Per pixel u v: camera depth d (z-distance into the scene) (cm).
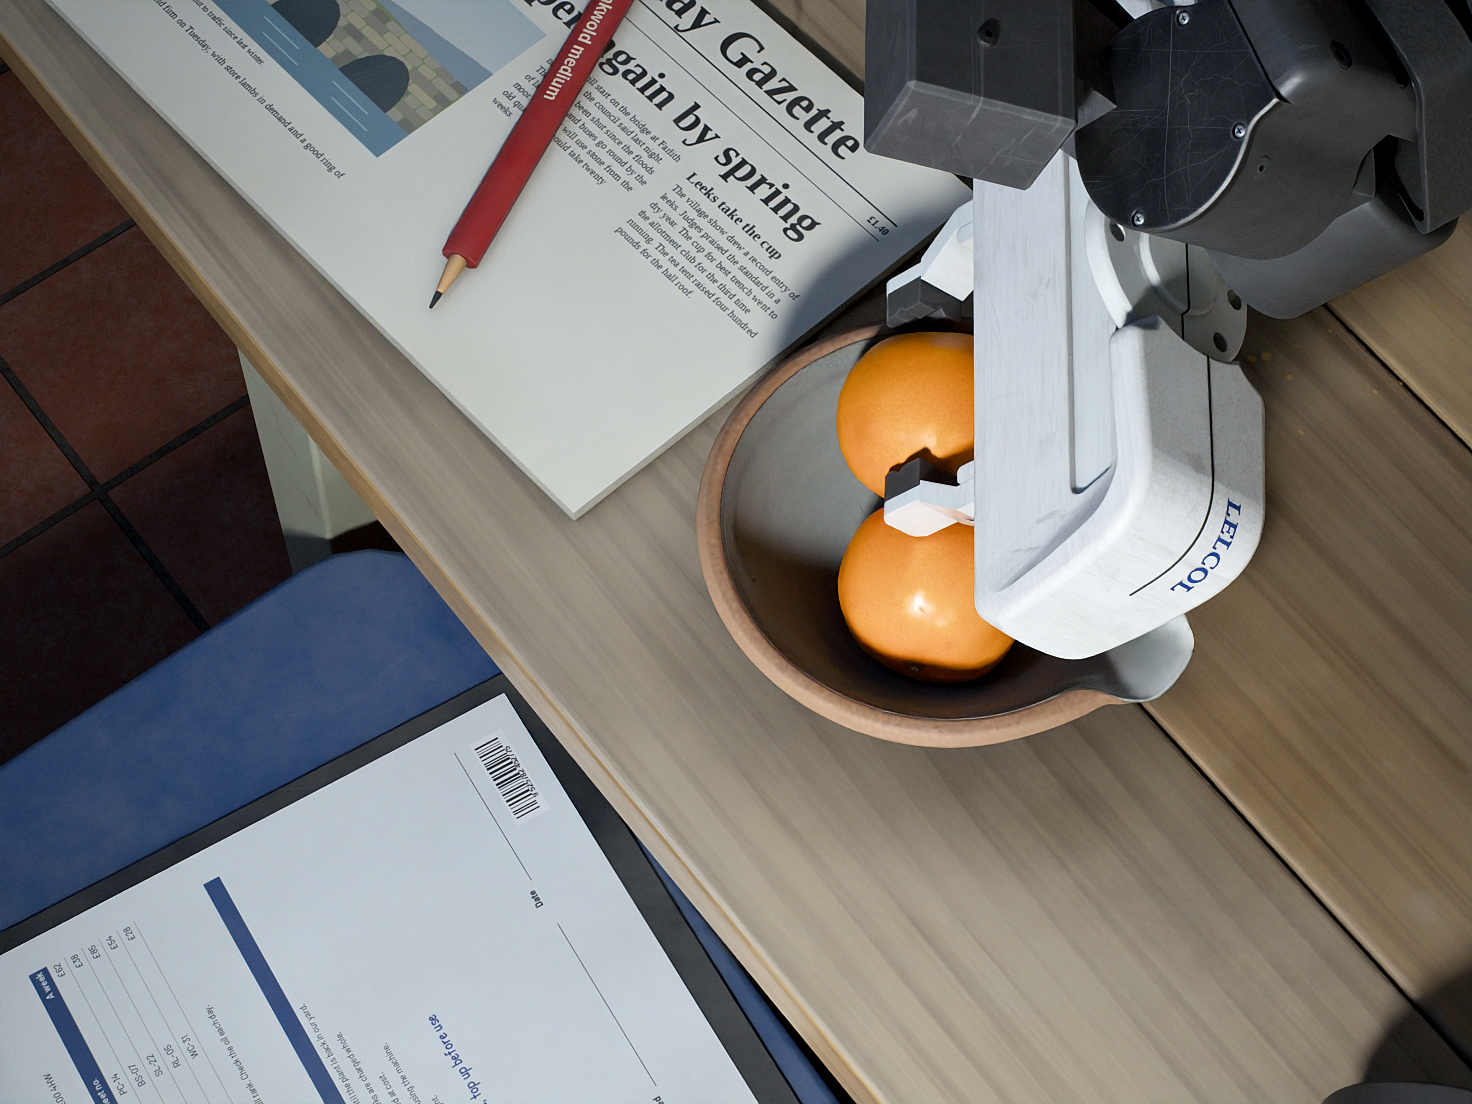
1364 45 79.5
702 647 102.3
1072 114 79.4
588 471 104.7
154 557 188.5
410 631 135.4
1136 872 98.8
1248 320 108.5
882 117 79.6
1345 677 102.1
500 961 128.0
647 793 99.9
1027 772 100.4
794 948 97.5
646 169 110.5
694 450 105.8
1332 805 100.0
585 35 112.3
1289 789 100.2
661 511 104.7
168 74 112.1
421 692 134.1
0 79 204.9
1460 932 98.0
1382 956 97.6
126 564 188.2
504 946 128.3
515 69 112.4
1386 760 100.7
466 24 113.3
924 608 96.0
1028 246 93.0
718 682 101.8
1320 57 77.9
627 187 110.1
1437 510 105.1
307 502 139.7
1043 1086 95.5
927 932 97.8
